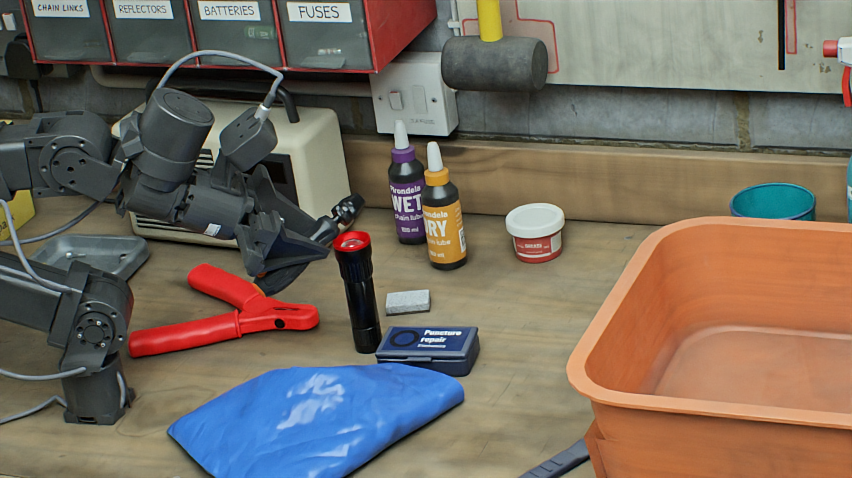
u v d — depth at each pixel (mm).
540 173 2121
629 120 2075
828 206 2006
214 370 1940
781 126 2010
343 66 1992
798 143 2011
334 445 1728
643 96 2055
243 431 1769
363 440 1735
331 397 1767
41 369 1988
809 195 1944
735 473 1523
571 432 1753
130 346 1970
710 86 1975
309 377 1781
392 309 1990
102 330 1816
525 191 2139
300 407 1767
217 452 1758
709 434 1509
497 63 1972
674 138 2064
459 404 1821
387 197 2214
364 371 1797
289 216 1875
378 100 2142
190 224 1797
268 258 1832
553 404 1799
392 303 1992
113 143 1814
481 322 1957
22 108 2391
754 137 2028
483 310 1979
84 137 1742
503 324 1947
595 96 2077
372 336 1921
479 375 1864
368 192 2221
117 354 1872
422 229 2123
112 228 2274
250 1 2145
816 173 1994
